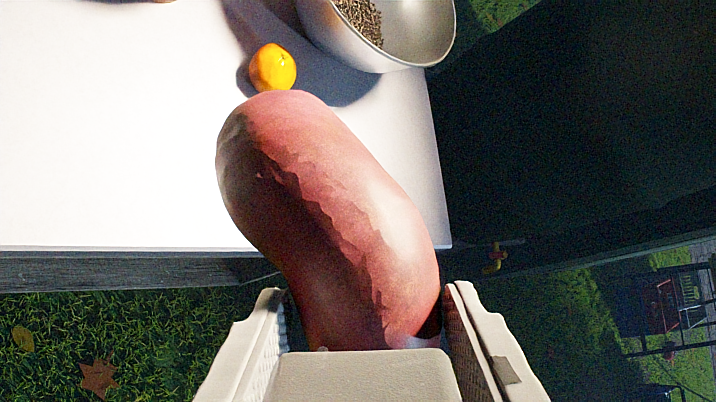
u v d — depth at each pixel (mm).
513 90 1008
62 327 1048
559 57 916
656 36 766
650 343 3294
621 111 841
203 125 497
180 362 1213
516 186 1076
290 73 534
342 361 77
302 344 1328
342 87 642
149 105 462
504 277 2058
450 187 1215
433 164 726
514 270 1754
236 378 129
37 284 957
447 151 1184
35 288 952
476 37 2566
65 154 399
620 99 835
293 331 1415
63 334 1045
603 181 943
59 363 1024
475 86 1104
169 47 491
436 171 726
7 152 367
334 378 72
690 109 762
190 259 1206
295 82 592
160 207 447
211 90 513
